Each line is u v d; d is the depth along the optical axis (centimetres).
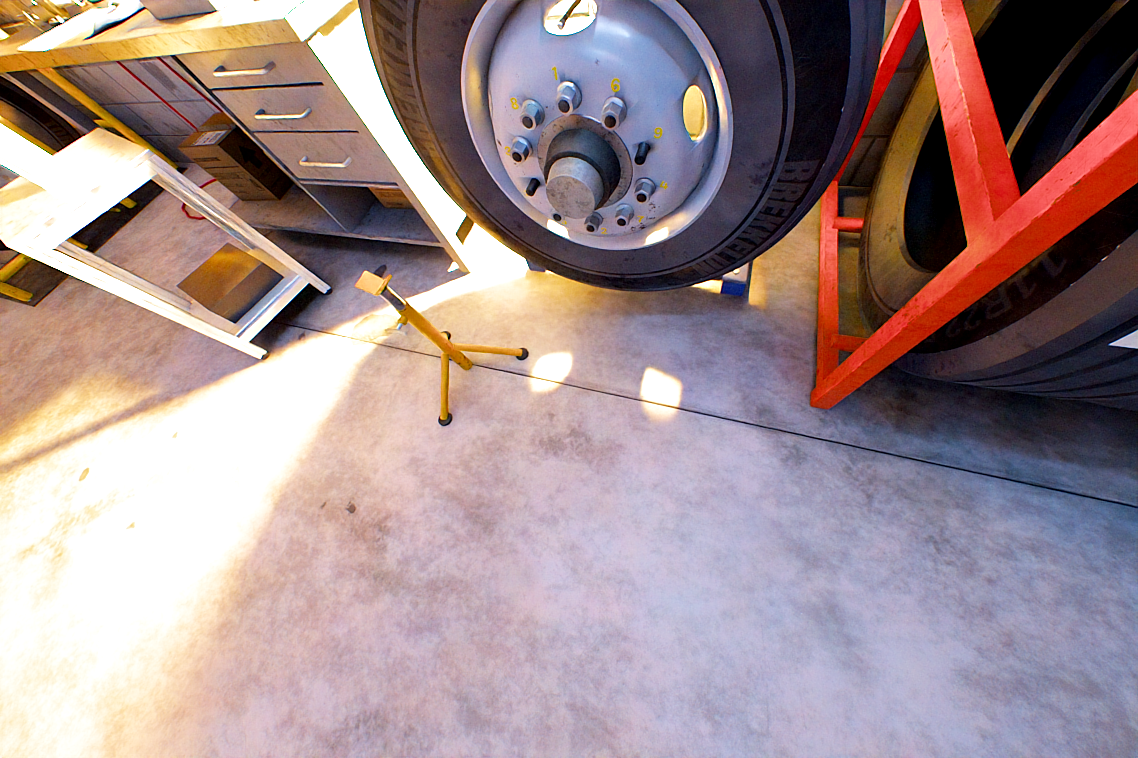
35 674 110.8
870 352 76.9
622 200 82.1
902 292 86.3
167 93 206.0
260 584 111.4
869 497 93.8
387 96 81.5
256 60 94.8
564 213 77.2
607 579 95.7
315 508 119.9
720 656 84.5
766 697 79.9
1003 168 54.1
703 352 121.2
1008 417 96.7
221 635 106.5
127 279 140.8
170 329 177.4
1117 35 77.9
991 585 81.9
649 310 132.8
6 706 107.9
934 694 75.7
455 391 131.4
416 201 124.7
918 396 103.0
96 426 155.5
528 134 74.0
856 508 93.2
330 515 117.8
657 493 103.4
